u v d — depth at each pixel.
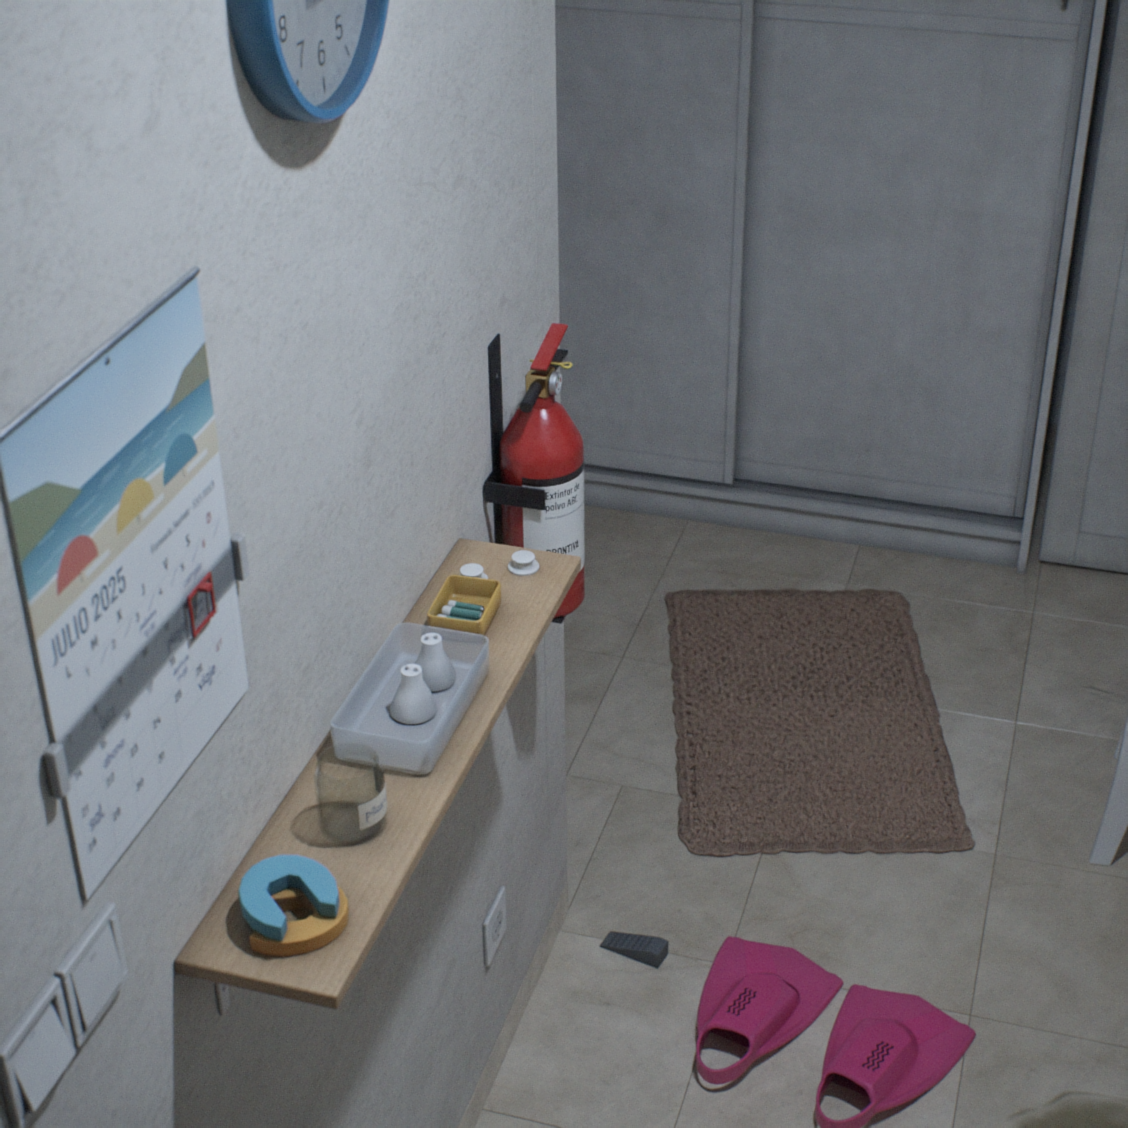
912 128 3.660
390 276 1.927
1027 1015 2.931
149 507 1.480
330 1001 1.619
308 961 1.651
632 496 4.261
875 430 4.023
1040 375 3.843
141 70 1.378
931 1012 2.928
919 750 3.497
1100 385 3.816
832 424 4.046
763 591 3.975
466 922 2.555
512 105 2.235
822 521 4.146
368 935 1.679
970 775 3.447
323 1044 2.068
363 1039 2.200
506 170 2.248
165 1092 1.680
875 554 4.115
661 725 3.587
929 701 3.632
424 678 1.986
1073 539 4.014
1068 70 3.515
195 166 1.481
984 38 3.531
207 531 1.588
